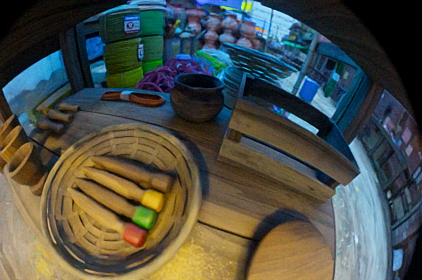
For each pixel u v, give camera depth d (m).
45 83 1.207
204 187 0.279
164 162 0.294
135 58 0.567
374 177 0.946
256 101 0.499
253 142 0.349
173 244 0.170
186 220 0.193
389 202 0.738
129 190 0.224
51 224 0.169
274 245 0.187
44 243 0.176
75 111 0.399
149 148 0.302
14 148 0.172
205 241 0.225
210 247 0.220
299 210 0.267
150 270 0.149
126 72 0.596
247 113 0.205
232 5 1.972
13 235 0.328
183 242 0.175
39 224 0.193
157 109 0.414
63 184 0.230
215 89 0.284
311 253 0.177
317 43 0.332
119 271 0.158
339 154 0.166
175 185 0.265
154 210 0.217
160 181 0.235
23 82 0.763
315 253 0.176
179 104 0.316
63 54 0.326
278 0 0.072
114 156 0.297
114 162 0.251
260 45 3.457
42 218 0.156
